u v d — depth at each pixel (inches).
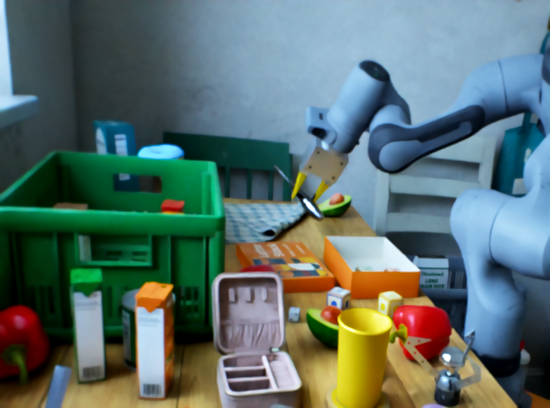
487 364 41.52
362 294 43.16
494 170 80.86
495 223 39.37
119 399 27.77
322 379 31.89
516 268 39.09
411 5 70.86
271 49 67.87
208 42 65.76
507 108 48.30
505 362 41.53
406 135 46.99
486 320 40.95
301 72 69.60
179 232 31.55
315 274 43.78
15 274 29.84
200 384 29.87
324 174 53.75
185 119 67.53
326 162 52.86
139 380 27.64
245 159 68.24
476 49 74.85
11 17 43.38
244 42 66.82
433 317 34.55
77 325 27.57
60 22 57.23
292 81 69.62
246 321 31.62
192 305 33.30
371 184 76.39
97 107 64.58
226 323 31.19
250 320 31.72
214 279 32.98
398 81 73.25
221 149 67.18
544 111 46.54
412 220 75.98
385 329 29.54
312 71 69.92
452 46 73.84
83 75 63.26
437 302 63.36
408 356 34.68
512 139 78.50
